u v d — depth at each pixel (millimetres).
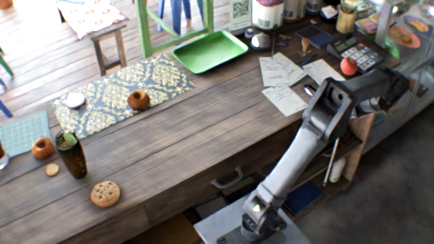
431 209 2126
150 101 1452
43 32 3515
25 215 1112
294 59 1617
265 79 1516
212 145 1306
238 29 1750
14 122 1386
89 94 1486
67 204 1144
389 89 998
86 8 2902
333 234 2062
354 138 1999
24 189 1179
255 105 1432
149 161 1262
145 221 1249
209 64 1592
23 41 3429
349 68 1500
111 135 1342
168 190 1197
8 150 1289
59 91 2913
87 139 1329
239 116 1395
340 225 2099
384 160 2405
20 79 3033
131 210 1153
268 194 957
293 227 1080
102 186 1181
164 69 1579
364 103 1130
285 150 1485
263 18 1690
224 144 1308
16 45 3390
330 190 2173
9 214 1110
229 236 1055
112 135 1342
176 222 1658
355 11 1709
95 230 1133
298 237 1057
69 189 1184
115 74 1565
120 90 1498
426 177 2293
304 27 1784
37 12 3800
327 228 2091
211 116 1398
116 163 1257
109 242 1208
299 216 2065
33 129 1360
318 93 913
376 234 2043
